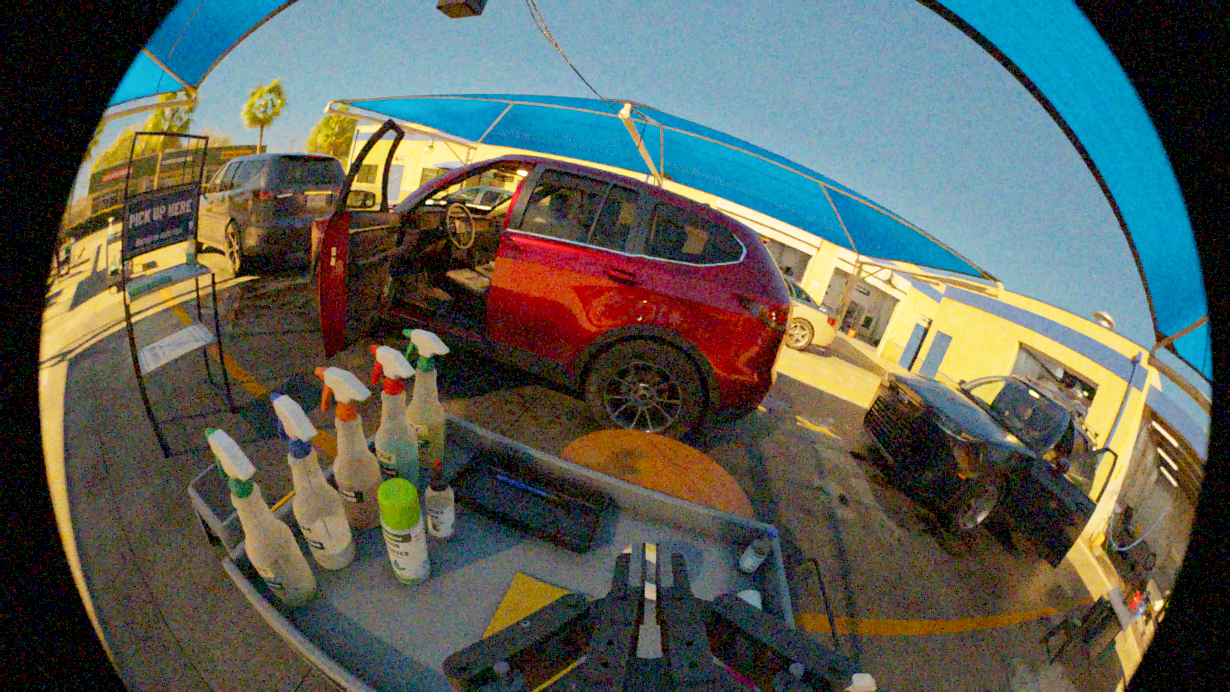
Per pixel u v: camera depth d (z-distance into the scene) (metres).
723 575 0.685
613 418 2.289
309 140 32.710
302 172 3.280
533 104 6.528
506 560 0.585
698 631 0.093
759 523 0.766
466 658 0.082
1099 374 2.862
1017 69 0.449
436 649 0.388
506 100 6.422
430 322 2.352
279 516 0.384
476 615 0.467
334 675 0.238
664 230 3.252
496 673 0.079
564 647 0.111
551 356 2.232
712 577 0.675
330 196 3.305
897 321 12.483
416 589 0.464
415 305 2.395
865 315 17.857
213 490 0.637
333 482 0.520
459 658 0.080
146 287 0.523
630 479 1.313
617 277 1.936
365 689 0.245
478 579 0.529
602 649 0.087
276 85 11.339
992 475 1.951
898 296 12.045
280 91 11.732
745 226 2.035
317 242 2.199
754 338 2.011
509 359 2.317
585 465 1.313
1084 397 6.361
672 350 2.064
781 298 2.003
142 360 0.605
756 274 1.947
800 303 6.916
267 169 2.313
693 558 0.713
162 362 0.703
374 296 1.886
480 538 0.608
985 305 7.449
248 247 2.545
